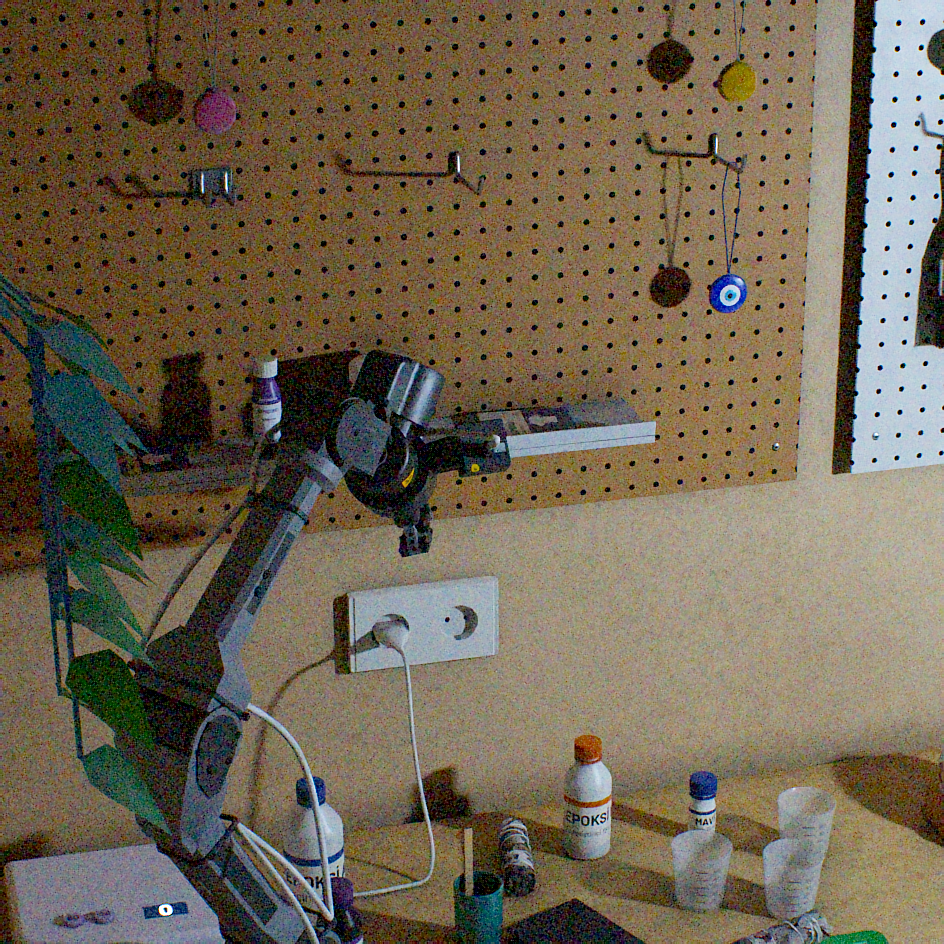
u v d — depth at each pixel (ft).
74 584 7.519
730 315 7.675
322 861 6.640
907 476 8.167
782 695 8.377
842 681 8.421
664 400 7.730
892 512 8.206
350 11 6.973
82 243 7.030
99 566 4.338
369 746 8.022
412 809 8.161
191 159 7.020
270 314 7.270
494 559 7.873
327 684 7.890
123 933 6.949
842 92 7.557
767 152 7.490
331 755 7.997
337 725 7.959
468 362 7.501
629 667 8.168
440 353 7.465
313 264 7.244
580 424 7.487
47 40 6.772
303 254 7.224
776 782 8.328
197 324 7.221
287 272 7.233
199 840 6.117
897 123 7.568
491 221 7.341
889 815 8.111
